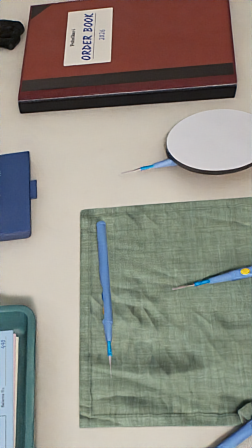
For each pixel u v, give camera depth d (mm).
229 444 432
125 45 641
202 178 560
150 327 497
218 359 473
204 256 519
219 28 626
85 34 662
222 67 599
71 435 467
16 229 555
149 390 472
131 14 663
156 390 470
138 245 538
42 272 545
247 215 531
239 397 455
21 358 502
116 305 513
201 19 638
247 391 456
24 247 562
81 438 465
